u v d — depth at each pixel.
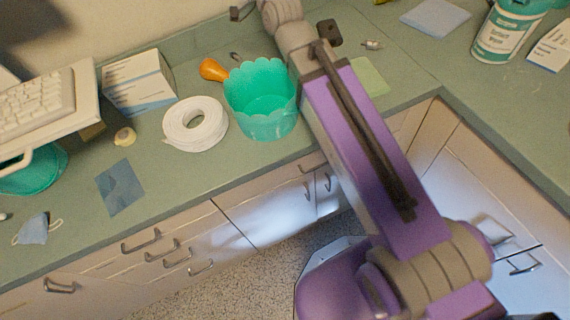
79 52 0.808
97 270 0.815
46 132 0.531
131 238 0.748
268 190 0.858
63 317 0.992
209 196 0.696
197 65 0.925
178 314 1.345
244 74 0.729
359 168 0.425
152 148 0.773
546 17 0.786
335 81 0.432
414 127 0.918
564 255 0.632
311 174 0.885
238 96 0.753
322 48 0.446
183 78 0.903
